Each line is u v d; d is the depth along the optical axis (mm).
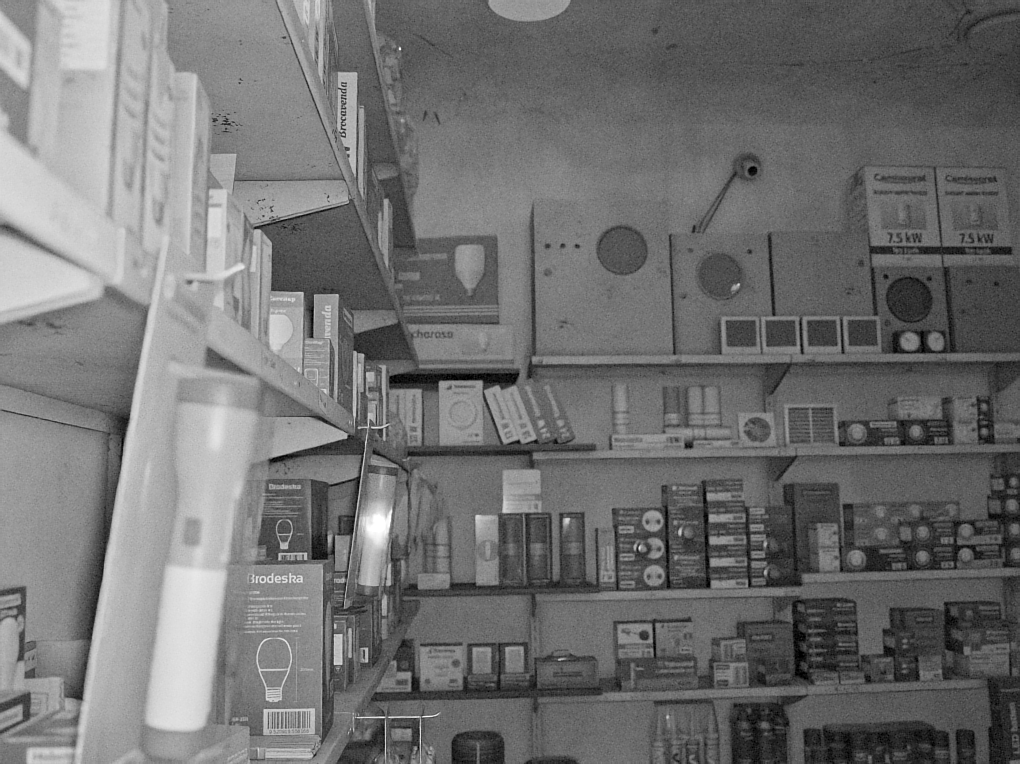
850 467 3680
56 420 1215
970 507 3677
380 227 2119
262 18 1017
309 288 2262
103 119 523
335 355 1512
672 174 3810
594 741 3504
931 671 3304
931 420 3439
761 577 3364
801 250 3563
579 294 3470
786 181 3826
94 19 531
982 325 3527
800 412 3432
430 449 3276
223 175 1039
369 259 2011
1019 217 3847
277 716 1226
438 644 3284
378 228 2118
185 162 675
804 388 3714
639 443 3380
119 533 478
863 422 3423
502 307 3709
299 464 2451
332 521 3574
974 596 3631
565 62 3509
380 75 1986
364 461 1492
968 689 3583
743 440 3413
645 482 3640
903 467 3688
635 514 3378
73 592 1308
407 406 3333
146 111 607
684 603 3585
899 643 3318
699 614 3582
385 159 2543
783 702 3492
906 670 3313
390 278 2243
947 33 3294
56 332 769
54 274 479
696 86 3695
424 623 3537
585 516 3614
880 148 3862
